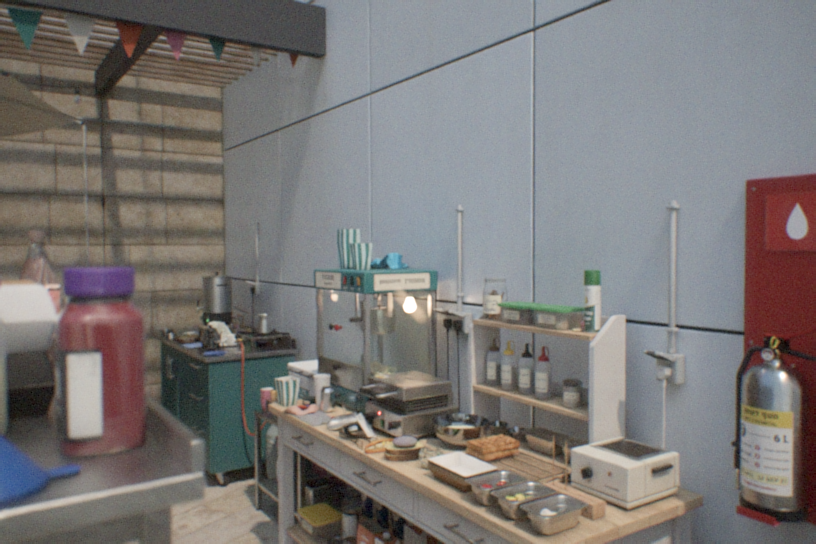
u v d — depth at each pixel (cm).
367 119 381.1
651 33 222.4
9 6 331.8
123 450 67.0
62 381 64.7
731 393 202.1
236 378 433.8
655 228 222.8
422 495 220.7
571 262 254.2
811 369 181.1
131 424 67.1
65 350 64.4
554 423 263.9
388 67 360.7
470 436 245.1
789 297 185.4
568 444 235.7
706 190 207.2
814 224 179.3
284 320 490.4
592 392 217.8
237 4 389.5
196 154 585.6
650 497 195.2
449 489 208.7
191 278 585.7
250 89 536.4
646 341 226.9
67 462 63.7
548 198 263.5
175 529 369.6
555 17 258.1
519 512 183.8
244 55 491.5
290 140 472.8
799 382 172.9
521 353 278.7
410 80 343.2
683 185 213.7
